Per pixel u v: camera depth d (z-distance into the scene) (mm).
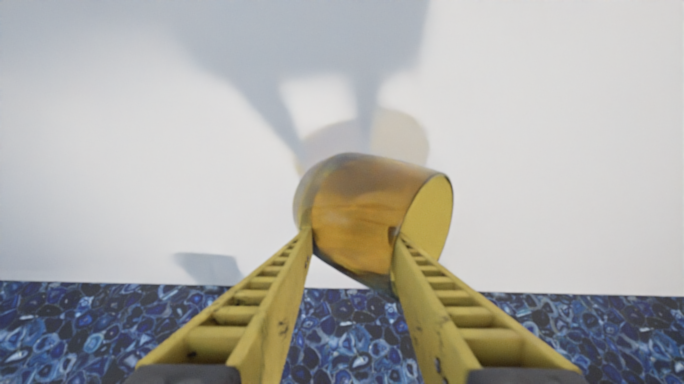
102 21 157
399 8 151
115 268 397
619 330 425
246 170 246
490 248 347
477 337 66
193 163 240
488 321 76
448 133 214
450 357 65
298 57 171
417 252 124
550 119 204
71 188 265
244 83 184
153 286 435
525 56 170
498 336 66
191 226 314
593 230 315
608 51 167
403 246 131
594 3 149
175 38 163
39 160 238
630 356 404
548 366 59
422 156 232
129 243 343
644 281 419
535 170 243
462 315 76
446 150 227
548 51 167
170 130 213
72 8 152
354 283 432
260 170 245
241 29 159
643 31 159
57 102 196
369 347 397
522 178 251
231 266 390
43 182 259
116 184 261
